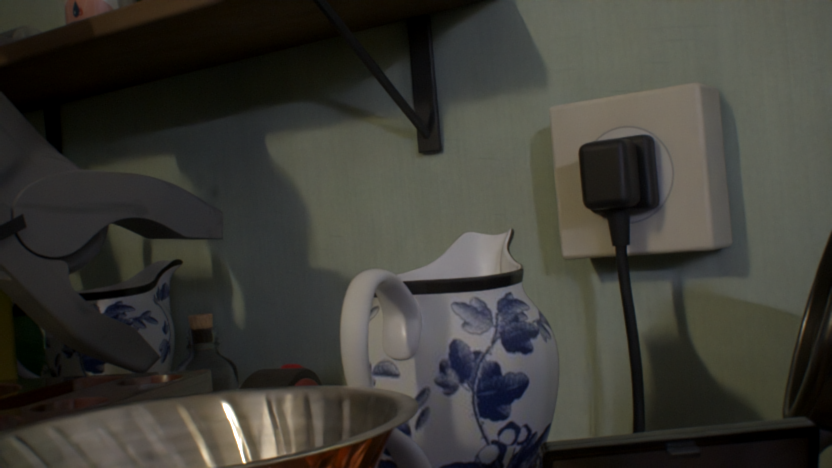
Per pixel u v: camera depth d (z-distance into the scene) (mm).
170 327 660
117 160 782
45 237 508
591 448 272
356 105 643
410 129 619
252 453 302
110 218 527
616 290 544
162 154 752
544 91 565
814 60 480
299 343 679
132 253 776
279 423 304
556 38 559
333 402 299
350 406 293
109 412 299
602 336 550
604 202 475
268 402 309
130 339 537
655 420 534
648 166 483
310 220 669
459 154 599
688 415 523
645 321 535
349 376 320
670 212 489
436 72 606
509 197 580
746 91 500
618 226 483
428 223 614
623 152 470
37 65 653
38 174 518
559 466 273
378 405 281
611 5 539
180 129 739
